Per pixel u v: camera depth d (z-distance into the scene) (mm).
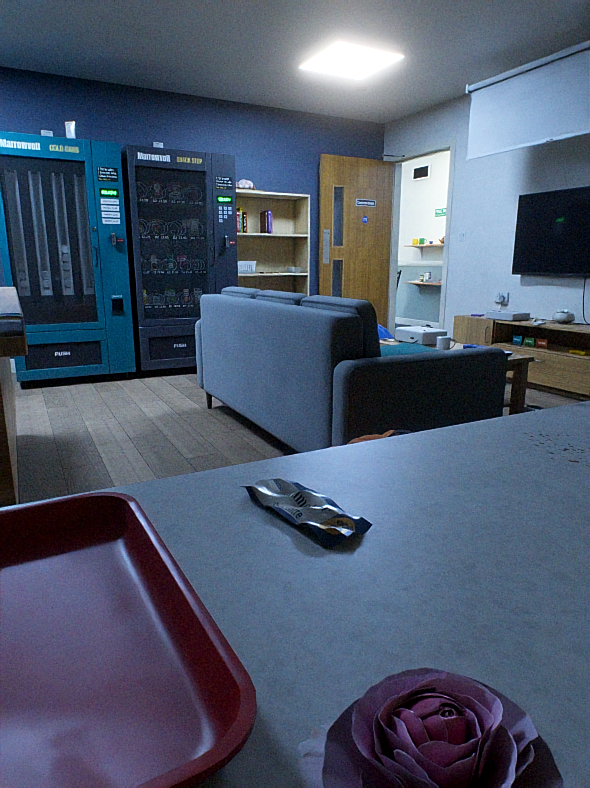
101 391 4032
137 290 4297
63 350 4143
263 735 239
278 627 311
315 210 5770
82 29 3560
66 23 3472
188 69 4290
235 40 3730
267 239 5564
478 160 4846
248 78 4495
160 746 230
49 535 406
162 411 3492
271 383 2479
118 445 2838
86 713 247
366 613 323
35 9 3281
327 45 3749
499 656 288
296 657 287
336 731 211
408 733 192
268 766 225
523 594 342
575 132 3526
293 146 5503
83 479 2391
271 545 401
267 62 4136
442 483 515
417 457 584
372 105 5253
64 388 4125
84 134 4598
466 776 183
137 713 247
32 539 400
